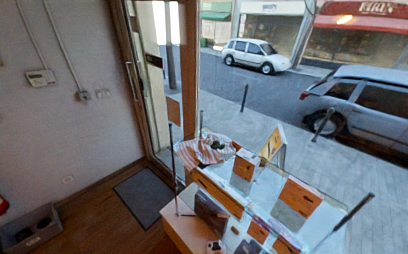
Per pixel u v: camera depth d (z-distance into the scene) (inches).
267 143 93.36
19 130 53.29
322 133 143.48
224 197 40.61
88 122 67.27
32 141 56.86
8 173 55.37
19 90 49.73
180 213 57.40
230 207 40.48
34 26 46.89
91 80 62.18
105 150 77.71
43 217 65.43
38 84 51.65
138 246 62.38
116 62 65.97
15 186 58.23
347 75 123.33
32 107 53.41
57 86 55.84
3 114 49.13
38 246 60.17
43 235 60.09
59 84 56.01
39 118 55.77
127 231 66.27
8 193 57.41
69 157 67.54
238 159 29.95
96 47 59.40
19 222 61.78
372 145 125.84
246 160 28.64
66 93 58.33
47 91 54.52
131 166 93.03
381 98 115.01
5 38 43.60
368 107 119.24
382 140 119.57
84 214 70.70
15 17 43.45
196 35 38.03
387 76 113.67
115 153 82.33
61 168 67.07
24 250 57.04
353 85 122.89
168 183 85.89
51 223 63.87
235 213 39.98
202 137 39.85
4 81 46.69
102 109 69.14
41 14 46.97
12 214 60.67
